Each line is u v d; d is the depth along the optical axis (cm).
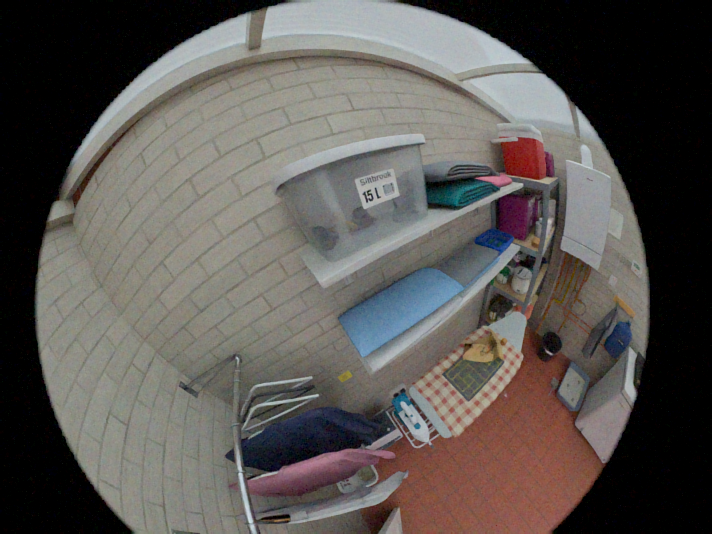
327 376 92.0
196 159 28.3
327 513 22.2
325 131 38.2
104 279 25.0
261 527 30.0
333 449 71.5
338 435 63.2
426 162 53.9
